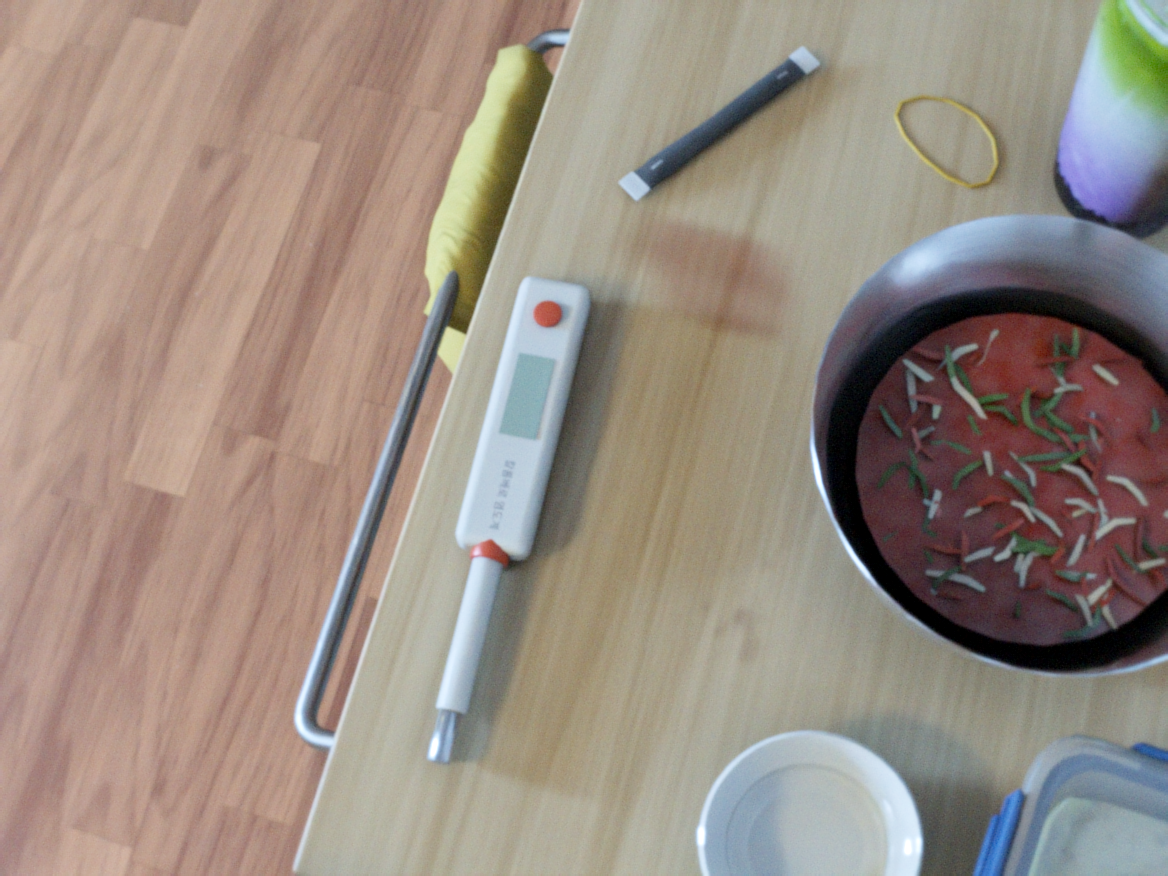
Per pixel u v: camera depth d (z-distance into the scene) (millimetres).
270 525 1474
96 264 1585
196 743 1396
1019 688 597
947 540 580
